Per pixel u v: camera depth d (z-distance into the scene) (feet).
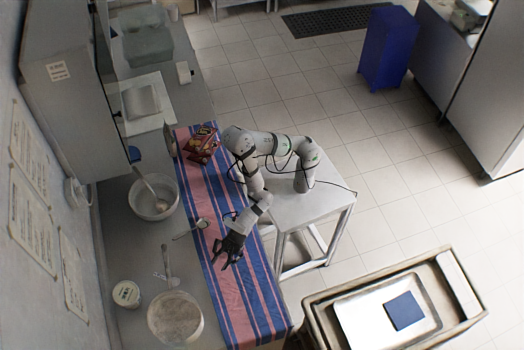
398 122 11.386
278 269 7.613
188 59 8.471
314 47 13.219
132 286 5.304
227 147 4.989
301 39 13.450
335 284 8.576
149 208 6.339
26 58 3.675
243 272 5.797
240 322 5.364
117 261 5.809
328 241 9.178
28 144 3.790
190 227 6.196
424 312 5.781
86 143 4.765
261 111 11.444
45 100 4.060
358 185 10.092
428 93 11.400
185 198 6.491
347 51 13.170
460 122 10.416
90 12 4.415
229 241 5.490
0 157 3.013
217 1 13.569
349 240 9.203
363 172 10.328
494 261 8.895
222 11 14.321
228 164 6.906
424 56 11.101
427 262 6.322
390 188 10.064
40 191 3.845
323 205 6.570
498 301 8.301
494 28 8.318
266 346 6.005
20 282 2.785
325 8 14.655
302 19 14.090
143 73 8.194
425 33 10.750
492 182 10.254
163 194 6.500
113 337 4.840
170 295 5.354
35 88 3.895
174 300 5.494
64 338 3.319
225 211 6.364
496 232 9.359
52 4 4.254
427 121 11.460
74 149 4.769
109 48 6.139
